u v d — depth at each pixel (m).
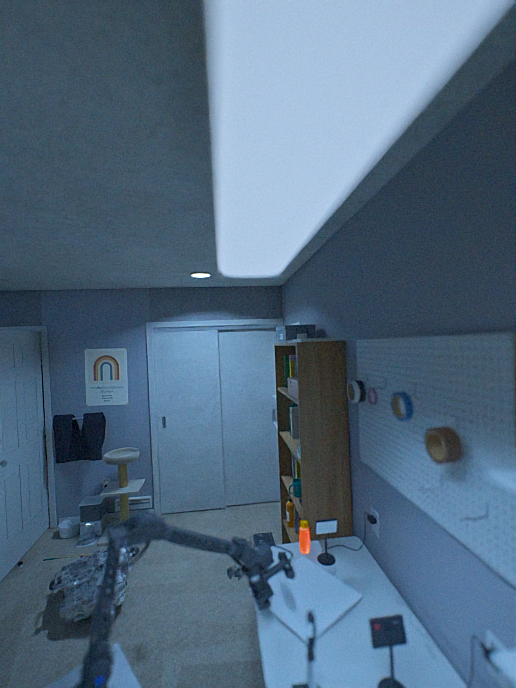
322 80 0.270
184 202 1.453
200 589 2.425
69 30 0.657
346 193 1.429
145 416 3.477
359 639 1.159
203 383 3.560
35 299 3.337
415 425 1.173
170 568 2.668
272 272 0.995
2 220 1.572
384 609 1.283
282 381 2.533
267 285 3.597
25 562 2.824
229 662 1.860
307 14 0.216
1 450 2.669
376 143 0.367
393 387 1.312
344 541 1.725
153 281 3.137
